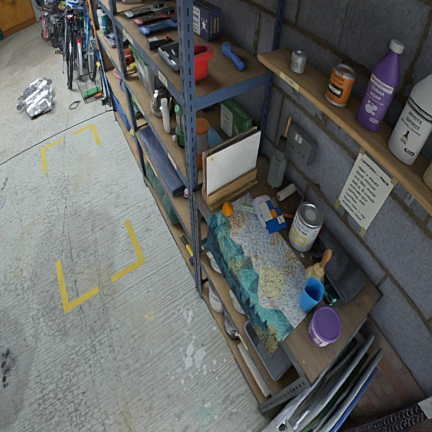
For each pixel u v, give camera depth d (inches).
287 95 39.17
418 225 26.67
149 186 87.32
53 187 90.64
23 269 71.58
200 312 68.68
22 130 110.46
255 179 45.37
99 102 123.18
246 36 42.41
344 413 31.65
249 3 38.64
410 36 20.51
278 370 43.14
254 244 38.49
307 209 36.21
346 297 33.81
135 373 59.24
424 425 26.65
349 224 36.77
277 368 43.36
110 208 86.41
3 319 62.37
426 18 18.36
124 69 64.39
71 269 73.04
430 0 17.29
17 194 88.05
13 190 89.09
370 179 30.89
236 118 47.44
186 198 62.65
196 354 62.68
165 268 75.27
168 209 74.45
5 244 75.80
